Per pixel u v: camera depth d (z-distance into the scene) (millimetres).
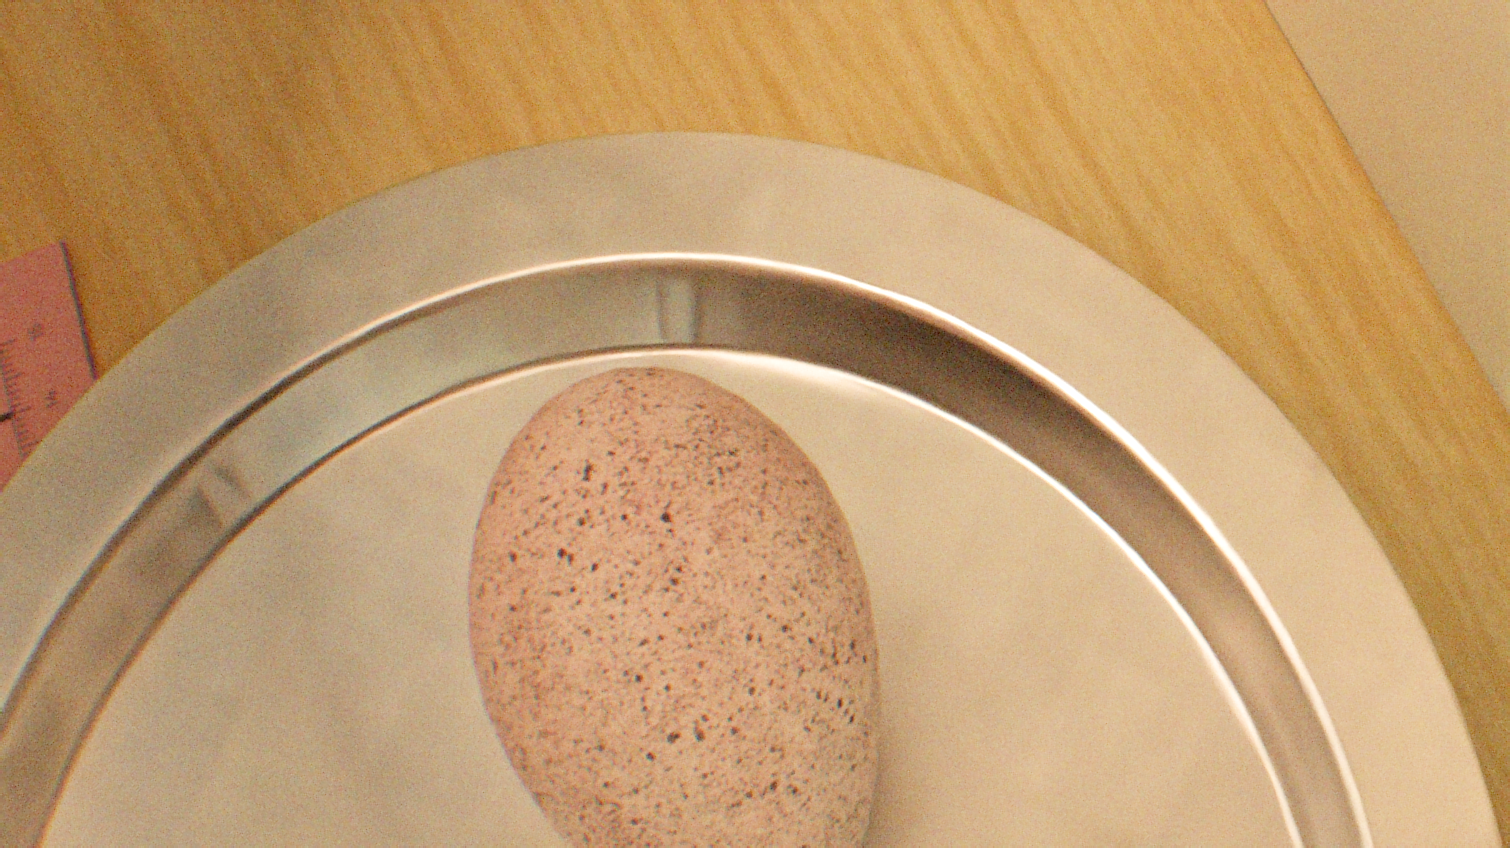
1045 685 603
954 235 611
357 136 735
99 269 726
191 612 600
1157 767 599
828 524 562
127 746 593
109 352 720
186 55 740
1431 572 713
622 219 609
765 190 612
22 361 717
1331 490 601
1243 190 735
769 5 745
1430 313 728
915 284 608
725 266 608
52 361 717
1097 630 606
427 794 593
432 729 596
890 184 614
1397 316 728
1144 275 730
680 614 542
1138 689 603
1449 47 647
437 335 607
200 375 599
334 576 603
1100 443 604
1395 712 590
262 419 599
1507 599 711
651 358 617
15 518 590
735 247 608
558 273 606
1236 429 603
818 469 573
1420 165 698
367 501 607
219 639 599
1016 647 604
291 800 592
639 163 613
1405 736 588
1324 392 723
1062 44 744
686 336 616
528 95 738
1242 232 733
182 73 738
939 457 614
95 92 737
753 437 560
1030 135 738
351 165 733
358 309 603
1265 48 744
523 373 615
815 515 560
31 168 732
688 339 617
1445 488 718
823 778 556
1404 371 725
